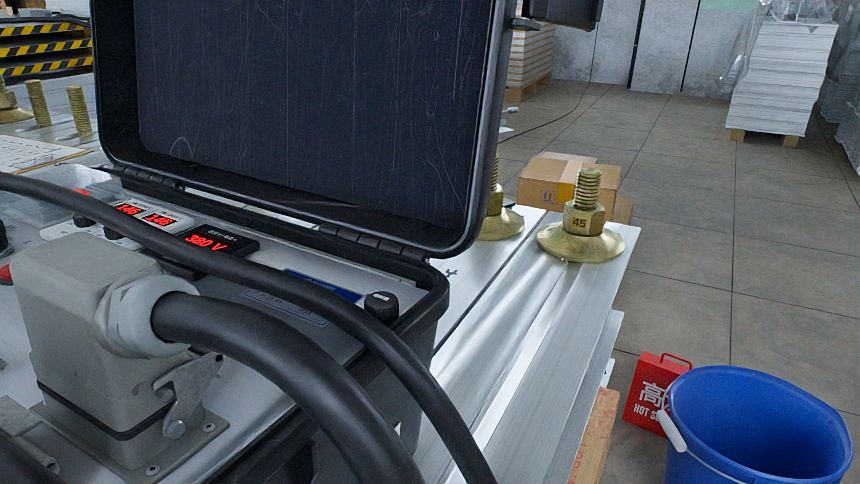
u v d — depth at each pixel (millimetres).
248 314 218
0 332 391
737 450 1141
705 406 1126
